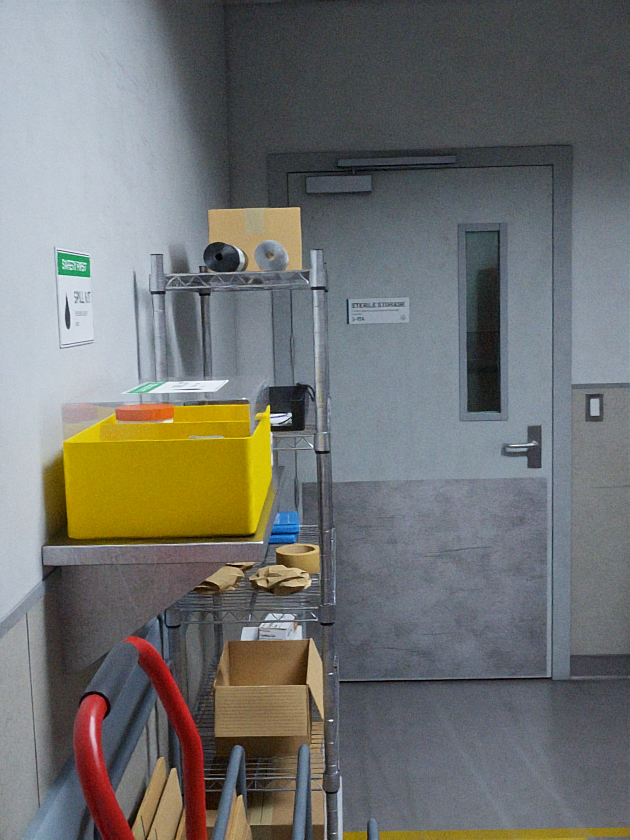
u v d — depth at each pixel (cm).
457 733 365.2
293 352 398.4
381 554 408.6
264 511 152.0
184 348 264.7
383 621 412.0
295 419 206.1
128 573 141.7
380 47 385.3
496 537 406.6
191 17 293.2
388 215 392.2
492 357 1025.7
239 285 197.2
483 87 386.1
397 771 337.1
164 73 242.8
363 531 407.6
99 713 91.9
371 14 383.9
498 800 315.7
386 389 400.5
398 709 388.2
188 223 277.5
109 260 178.6
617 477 403.2
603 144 387.6
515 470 403.2
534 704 389.1
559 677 412.8
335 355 399.4
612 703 387.8
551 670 414.4
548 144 388.1
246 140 390.8
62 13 150.6
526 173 388.9
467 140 388.7
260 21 385.2
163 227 236.3
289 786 234.2
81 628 142.9
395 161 385.3
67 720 143.8
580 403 400.0
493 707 387.4
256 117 389.7
